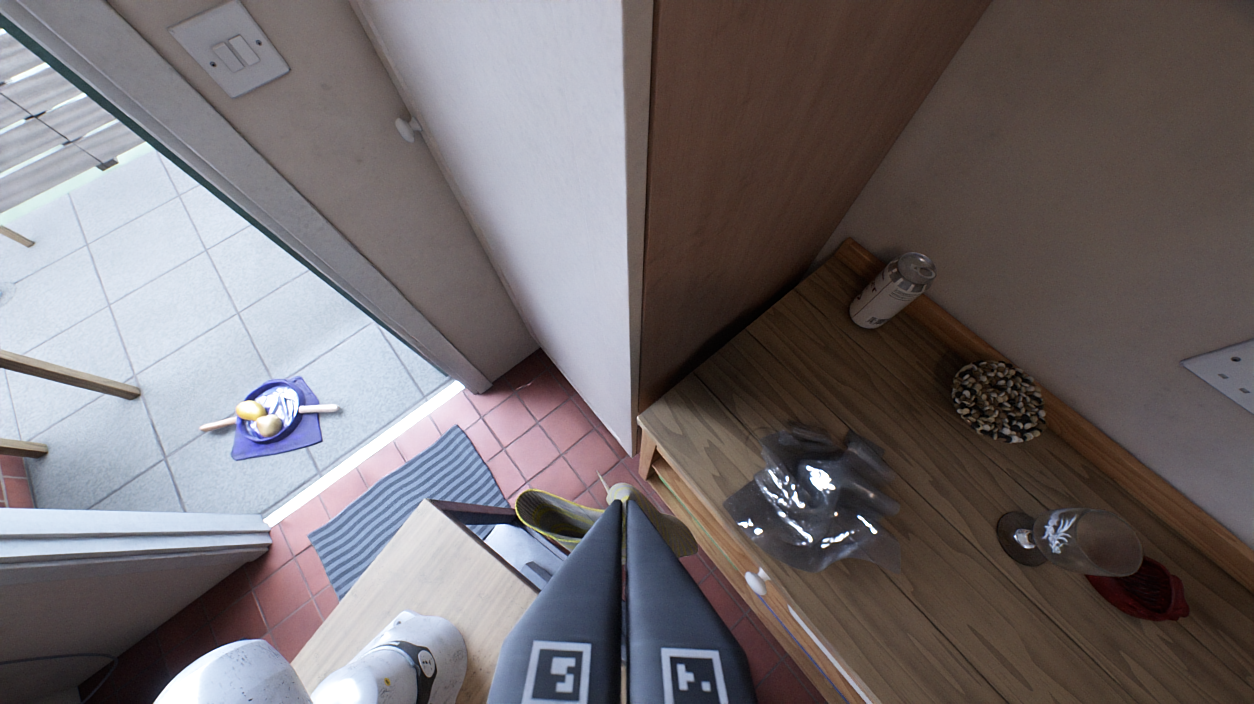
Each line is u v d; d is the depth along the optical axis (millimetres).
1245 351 437
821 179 500
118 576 1076
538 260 637
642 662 128
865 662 556
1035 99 455
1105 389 577
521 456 1530
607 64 200
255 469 1552
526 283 880
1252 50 334
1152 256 457
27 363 1363
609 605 144
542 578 1154
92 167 2121
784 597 692
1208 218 408
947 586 585
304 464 1551
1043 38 422
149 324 1808
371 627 720
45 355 1771
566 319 761
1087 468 635
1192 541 587
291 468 1548
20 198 2037
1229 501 539
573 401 1603
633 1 170
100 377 1570
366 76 637
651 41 192
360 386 1659
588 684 120
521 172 433
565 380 1634
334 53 591
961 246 615
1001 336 650
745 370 716
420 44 438
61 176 2074
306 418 1604
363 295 934
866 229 725
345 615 728
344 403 1635
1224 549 560
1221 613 559
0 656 1010
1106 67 401
